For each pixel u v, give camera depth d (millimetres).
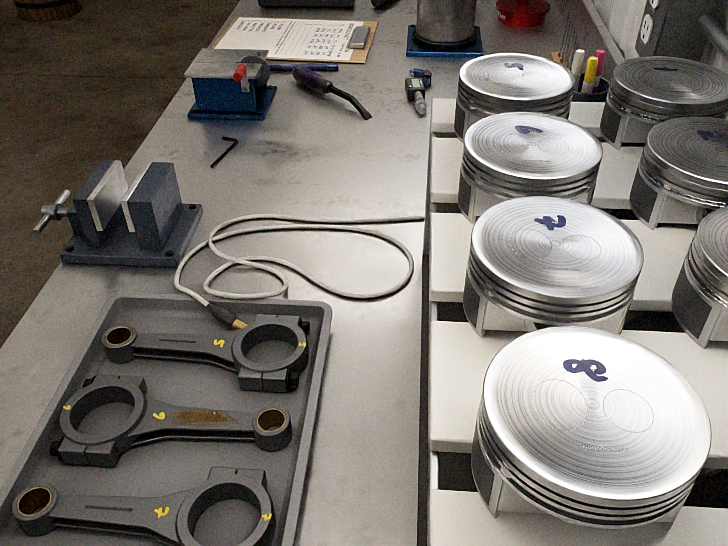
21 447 608
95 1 4476
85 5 4414
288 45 1346
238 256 822
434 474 361
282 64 1282
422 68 1259
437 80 1217
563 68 607
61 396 626
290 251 829
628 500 272
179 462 590
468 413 377
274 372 640
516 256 398
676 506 291
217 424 595
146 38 3937
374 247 833
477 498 335
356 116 1110
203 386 658
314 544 533
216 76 1063
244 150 1026
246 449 600
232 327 721
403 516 551
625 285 375
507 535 320
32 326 731
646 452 291
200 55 1126
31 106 3251
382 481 577
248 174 971
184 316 735
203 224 876
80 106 3245
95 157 2860
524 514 328
